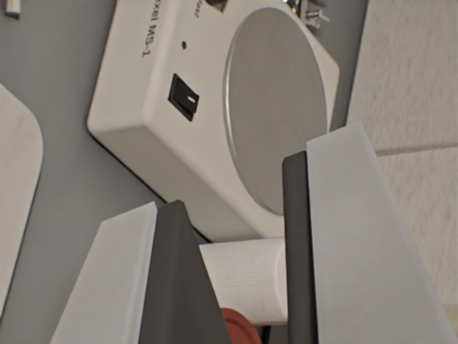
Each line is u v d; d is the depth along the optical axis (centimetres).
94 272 8.7
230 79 81.1
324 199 8.3
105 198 79.6
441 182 93.9
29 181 72.2
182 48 78.2
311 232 8.2
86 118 78.7
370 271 7.3
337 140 9.0
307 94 87.7
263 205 83.1
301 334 7.2
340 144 9.0
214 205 82.1
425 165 95.3
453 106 96.0
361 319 6.9
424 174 95.1
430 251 92.1
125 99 77.0
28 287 74.1
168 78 77.0
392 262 7.3
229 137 80.8
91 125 78.0
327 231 7.9
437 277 91.0
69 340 8.0
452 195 93.0
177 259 8.6
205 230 85.4
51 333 75.3
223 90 80.9
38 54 76.0
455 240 91.3
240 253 82.0
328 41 100.4
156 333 7.8
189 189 81.1
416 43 100.4
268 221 83.9
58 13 77.5
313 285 7.6
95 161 79.1
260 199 82.7
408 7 102.3
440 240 92.0
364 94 101.3
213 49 80.6
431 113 96.9
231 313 76.0
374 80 101.3
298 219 8.4
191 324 8.5
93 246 9.1
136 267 8.5
